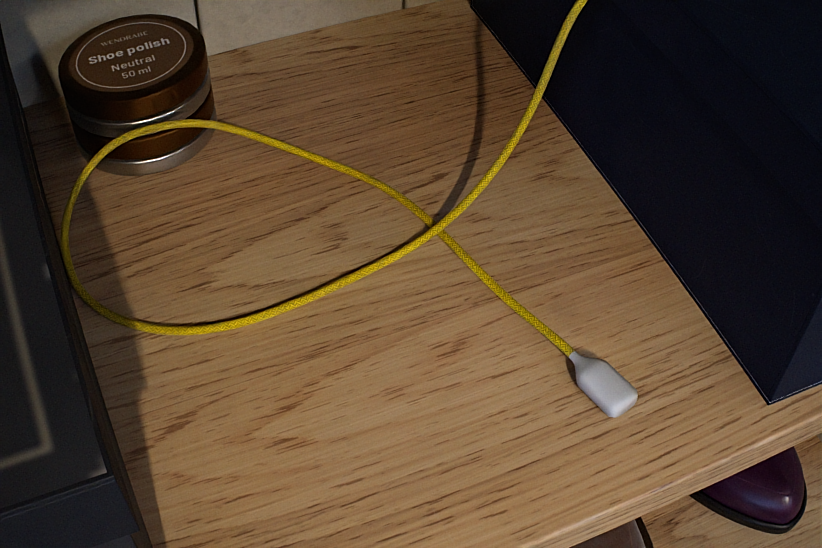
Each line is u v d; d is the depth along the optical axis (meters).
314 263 0.441
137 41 0.469
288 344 0.411
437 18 0.569
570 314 0.423
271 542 0.351
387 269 0.439
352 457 0.376
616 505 0.363
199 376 0.399
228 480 0.368
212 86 0.525
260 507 0.361
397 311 0.423
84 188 0.472
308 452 0.377
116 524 0.246
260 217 0.459
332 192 0.471
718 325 0.414
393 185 0.474
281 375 0.401
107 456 0.235
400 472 0.372
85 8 0.490
